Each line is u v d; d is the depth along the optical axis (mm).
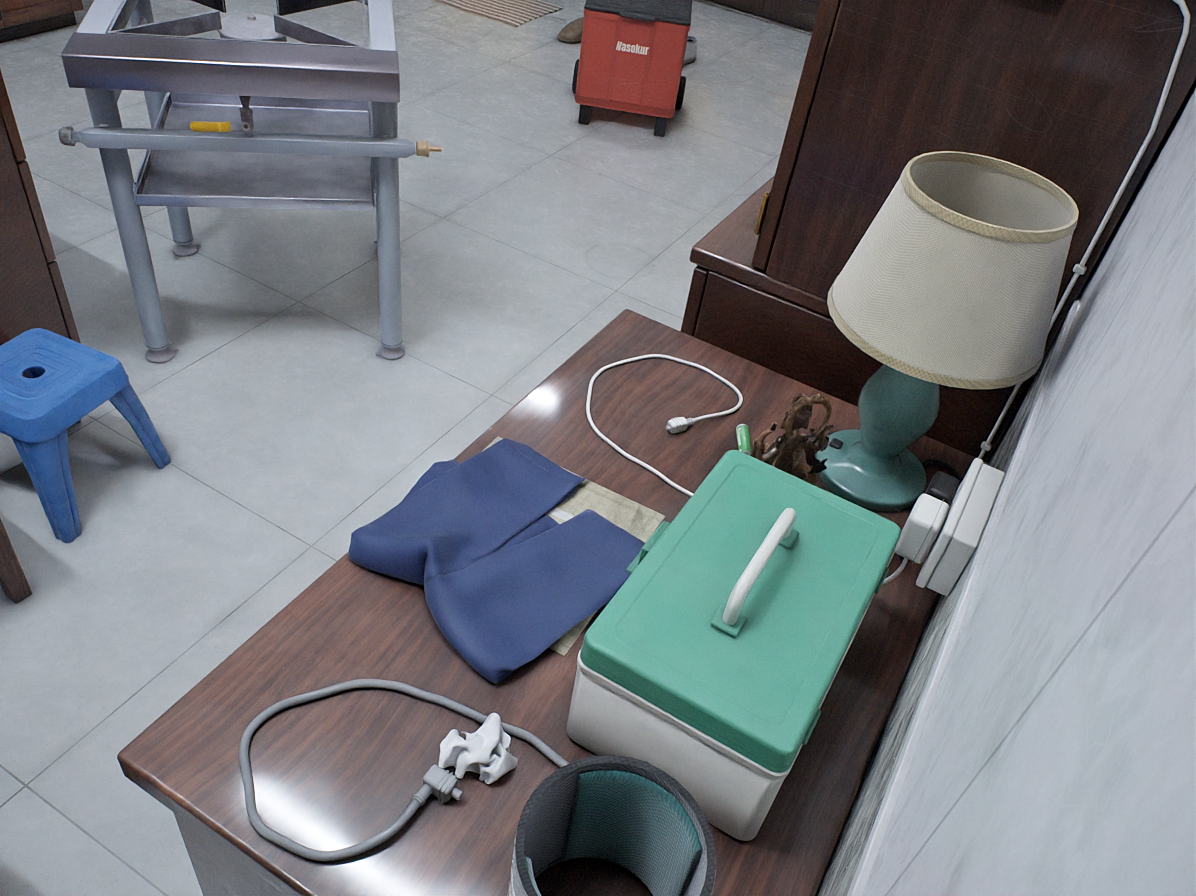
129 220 1929
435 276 2577
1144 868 172
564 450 1027
